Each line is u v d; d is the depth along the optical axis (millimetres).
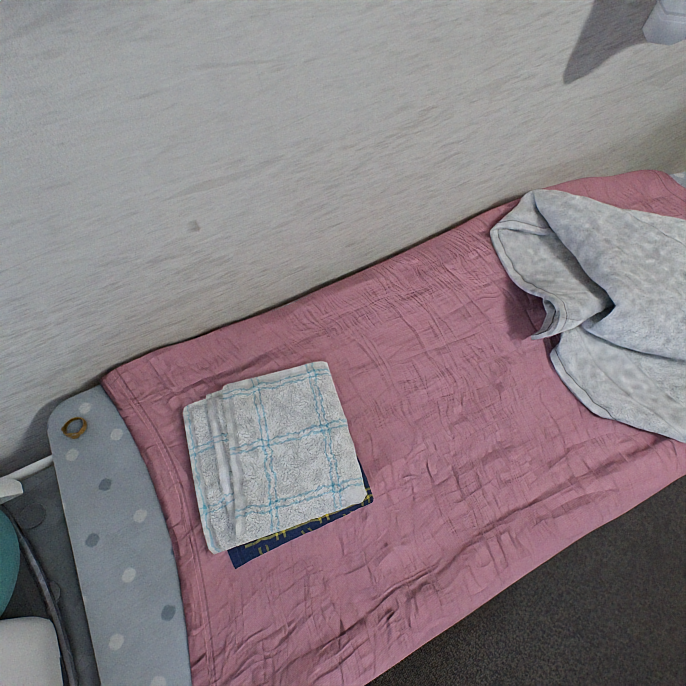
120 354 447
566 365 421
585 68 438
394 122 376
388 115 366
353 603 337
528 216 500
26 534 380
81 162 279
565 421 404
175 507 370
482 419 405
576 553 1146
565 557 1142
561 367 423
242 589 342
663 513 1191
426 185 466
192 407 403
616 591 1105
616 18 403
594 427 401
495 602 1095
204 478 372
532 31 368
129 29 236
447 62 352
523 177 546
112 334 418
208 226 369
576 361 422
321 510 352
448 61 352
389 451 392
